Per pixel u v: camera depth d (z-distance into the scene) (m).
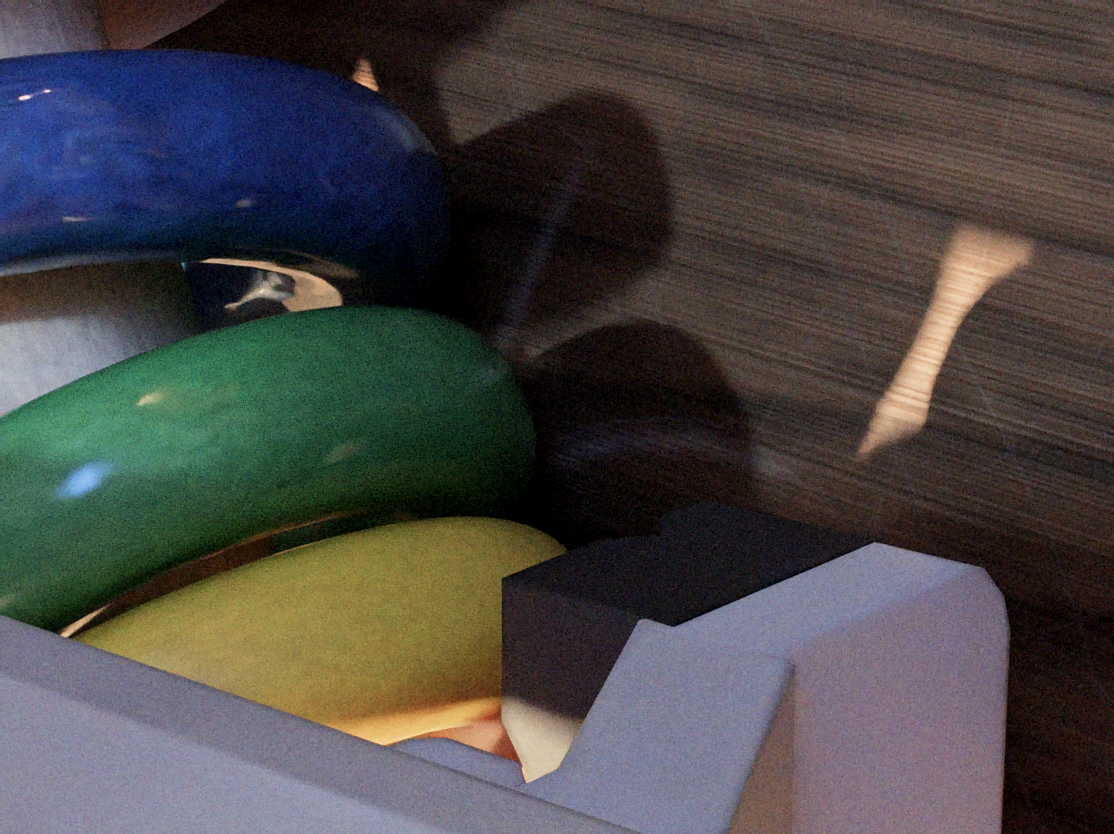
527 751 0.143
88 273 0.161
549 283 0.173
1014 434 0.153
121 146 0.149
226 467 0.148
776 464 0.164
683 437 0.168
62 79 0.150
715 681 0.128
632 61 0.166
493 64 0.174
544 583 0.141
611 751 0.119
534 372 0.175
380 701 0.149
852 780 0.139
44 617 0.150
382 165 0.158
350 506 0.155
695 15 0.163
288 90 0.155
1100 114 0.147
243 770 0.097
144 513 0.148
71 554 0.147
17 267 0.152
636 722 0.123
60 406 0.149
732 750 0.120
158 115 0.150
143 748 0.099
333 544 0.151
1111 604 0.151
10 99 0.149
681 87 0.164
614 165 0.169
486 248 0.176
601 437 0.172
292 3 0.184
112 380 0.149
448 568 0.152
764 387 0.164
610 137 0.168
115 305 0.162
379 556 0.151
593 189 0.170
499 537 0.157
